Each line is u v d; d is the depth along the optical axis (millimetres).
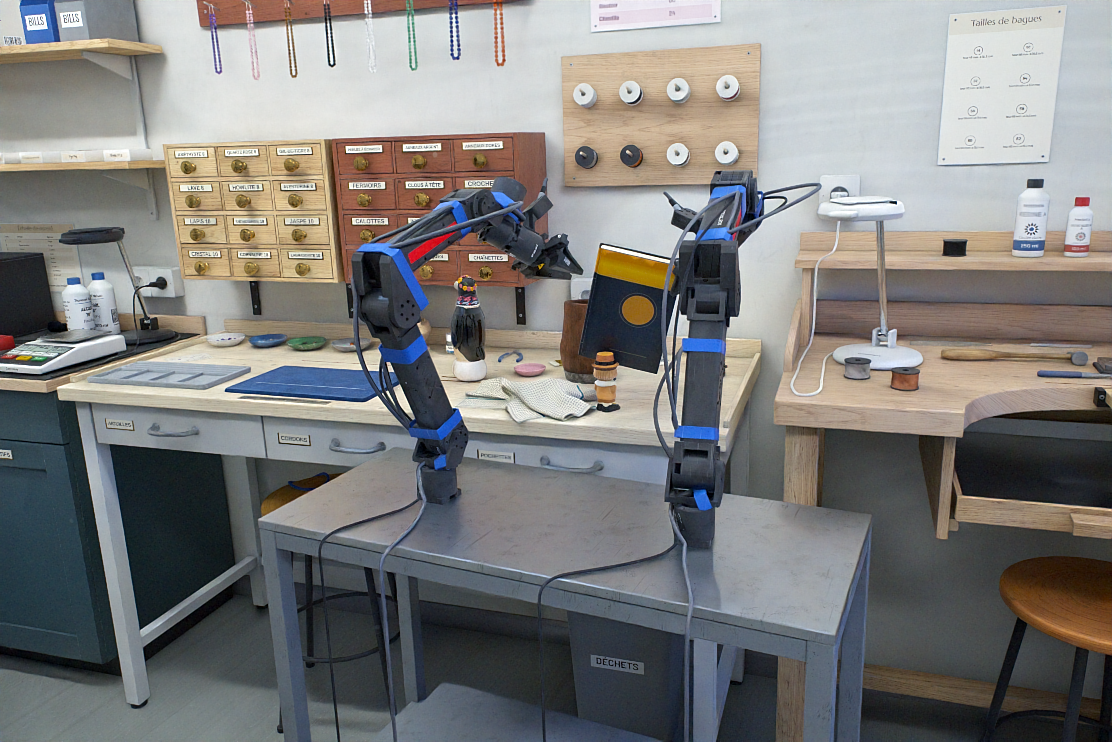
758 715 2164
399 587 1834
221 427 1959
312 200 2182
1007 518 1469
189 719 2223
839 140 1946
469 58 2165
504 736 1620
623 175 2098
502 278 2072
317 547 1416
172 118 2480
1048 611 1553
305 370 2101
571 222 2186
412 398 1449
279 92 2353
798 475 1565
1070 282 1873
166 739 2151
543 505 1475
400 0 2166
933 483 1614
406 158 2074
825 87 1929
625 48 2042
